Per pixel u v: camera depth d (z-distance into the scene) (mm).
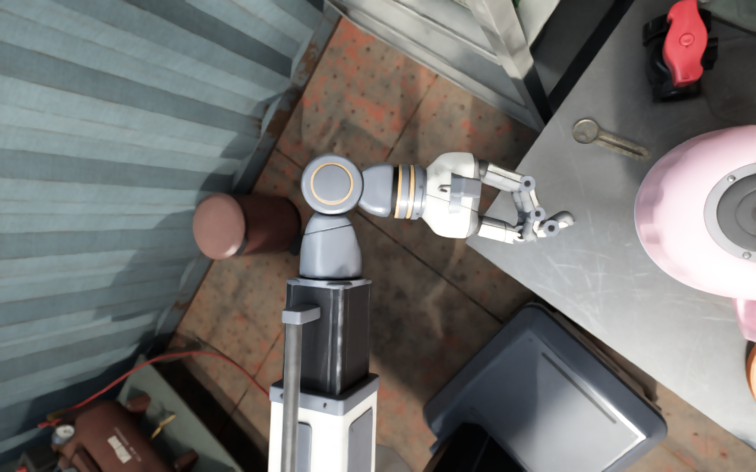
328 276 458
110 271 1765
